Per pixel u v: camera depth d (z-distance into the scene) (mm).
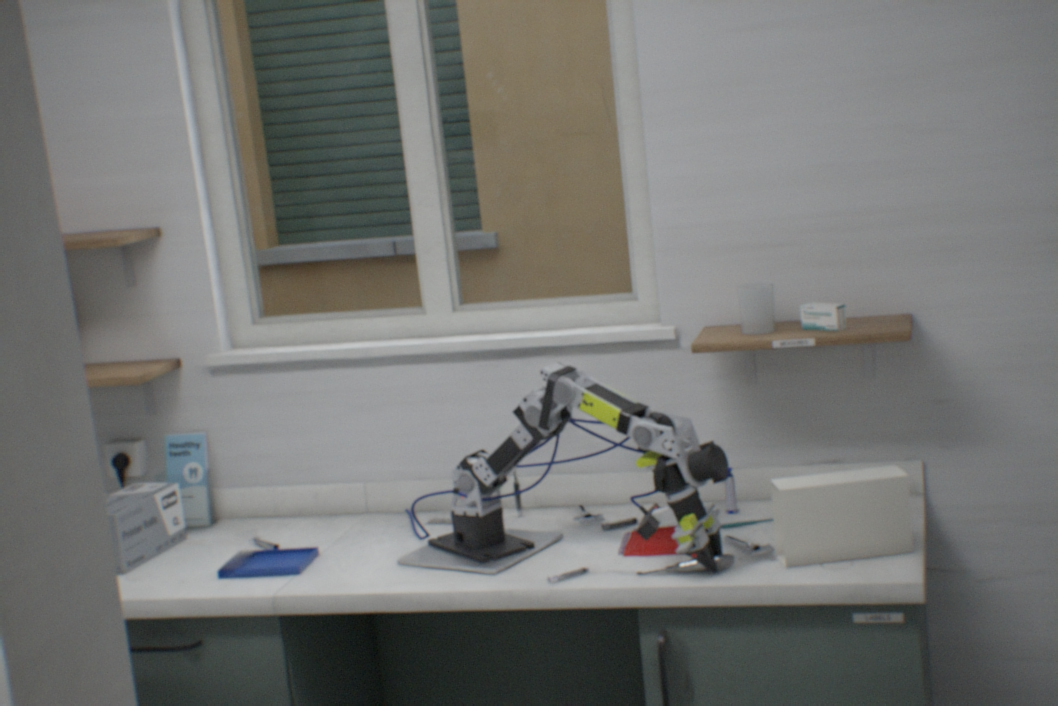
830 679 2873
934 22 3116
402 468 3563
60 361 959
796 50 3184
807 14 3165
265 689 3138
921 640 2849
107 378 3456
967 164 3156
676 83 3250
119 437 3705
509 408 3477
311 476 3617
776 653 2886
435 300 3521
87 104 3550
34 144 947
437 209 3476
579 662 3499
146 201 3567
